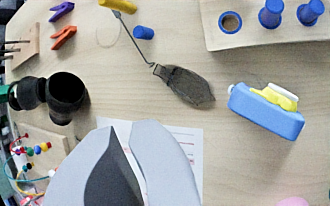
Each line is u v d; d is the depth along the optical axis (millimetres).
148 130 100
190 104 301
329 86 243
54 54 369
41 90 395
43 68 390
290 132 203
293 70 255
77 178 66
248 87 242
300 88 256
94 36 328
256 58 266
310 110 257
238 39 242
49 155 411
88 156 81
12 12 490
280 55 256
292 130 202
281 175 283
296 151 271
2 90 424
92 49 334
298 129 202
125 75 322
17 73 449
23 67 428
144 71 312
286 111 204
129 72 319
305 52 245
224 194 314
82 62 345
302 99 258
